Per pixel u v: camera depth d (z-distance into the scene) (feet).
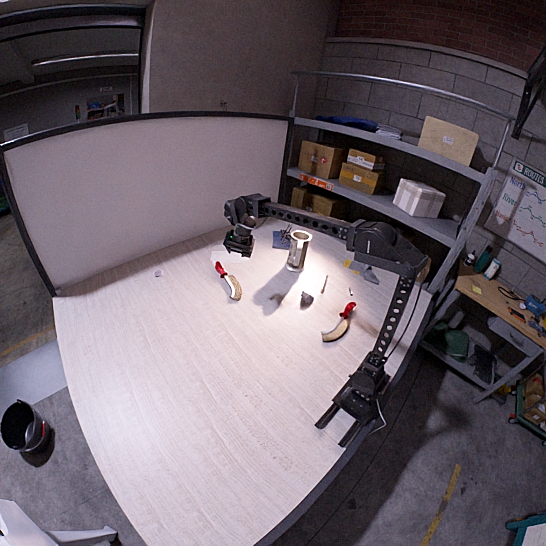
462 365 4.763
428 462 3.352
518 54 2.145
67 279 2.831
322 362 2.626
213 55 3.483
